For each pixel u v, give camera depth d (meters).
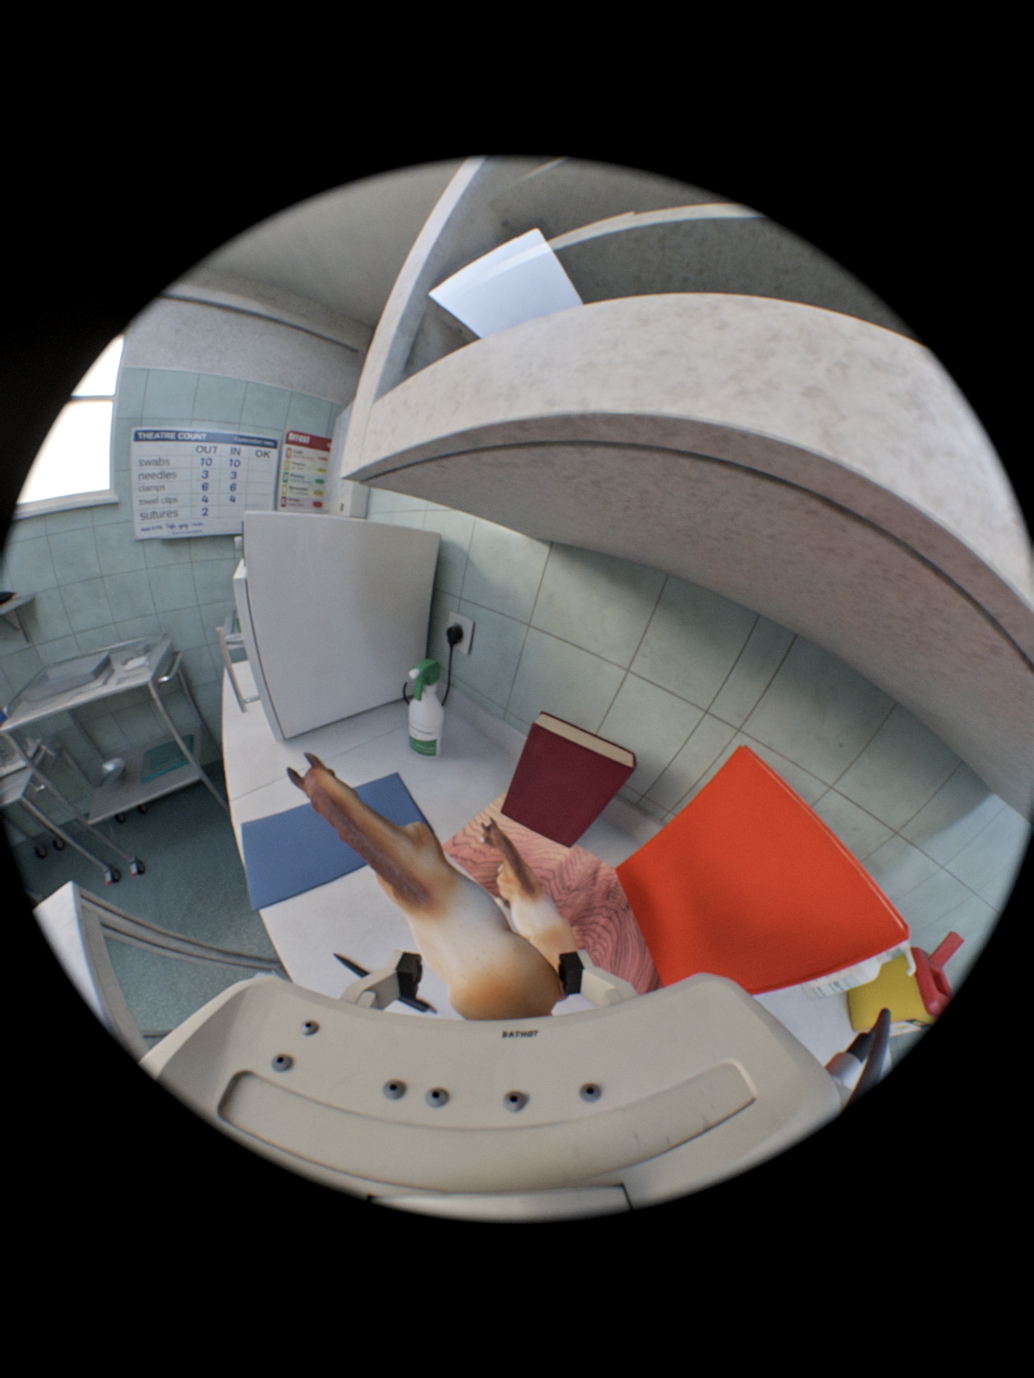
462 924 0.084
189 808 0.620
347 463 0.138
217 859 0.548
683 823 0.257
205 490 0.397
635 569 0.316
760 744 0.265
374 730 0.509
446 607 0.571
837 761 0.190
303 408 0.501
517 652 0.484
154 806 0.490
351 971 0.151
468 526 0.465
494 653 0.520
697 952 0.169
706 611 0.275
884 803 0.135
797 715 0.225
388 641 0.509
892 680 0.091
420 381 0.075
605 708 0.407
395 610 0.486
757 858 0.156
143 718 0.452
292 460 0.616
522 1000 0.061
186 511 0.375
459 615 0.542
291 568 0.280
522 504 0.182
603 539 0.234
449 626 0.569
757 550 0.086
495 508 0.221
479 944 0.078
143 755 0.418
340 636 0.409
